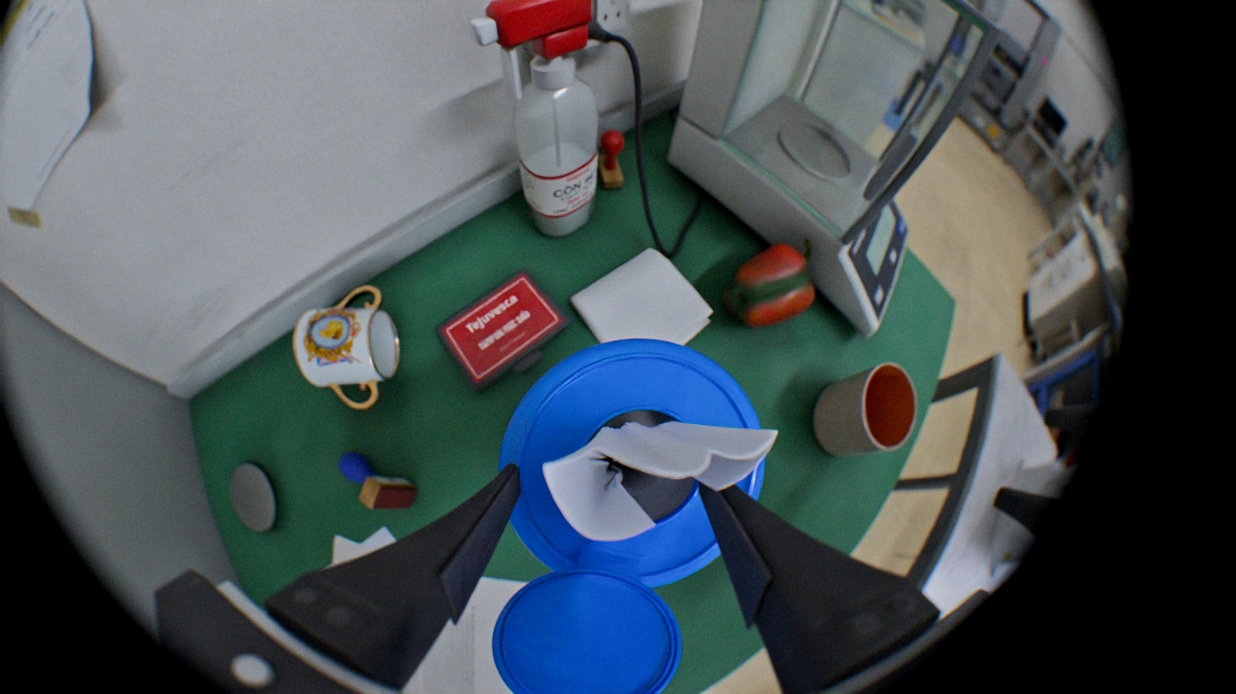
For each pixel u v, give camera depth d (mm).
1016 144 1224
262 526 156
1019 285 734
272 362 287
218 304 252
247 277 266
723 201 362
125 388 145
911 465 537
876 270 251
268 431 236
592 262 355
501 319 307
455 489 222
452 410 267
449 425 258
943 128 119
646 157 447
